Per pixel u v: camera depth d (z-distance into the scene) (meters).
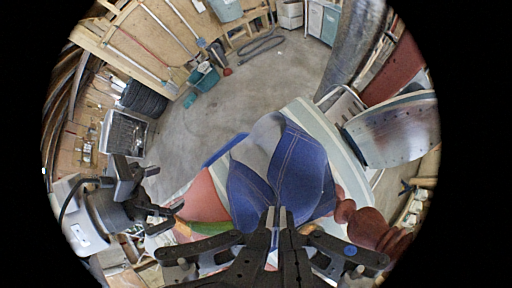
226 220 0.232
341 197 0.154
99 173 1.358
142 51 0.739
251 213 0.189
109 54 0.422
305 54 1.143
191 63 1.555
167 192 1.414
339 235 0.138
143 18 0.413
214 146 1.287
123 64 0.674
